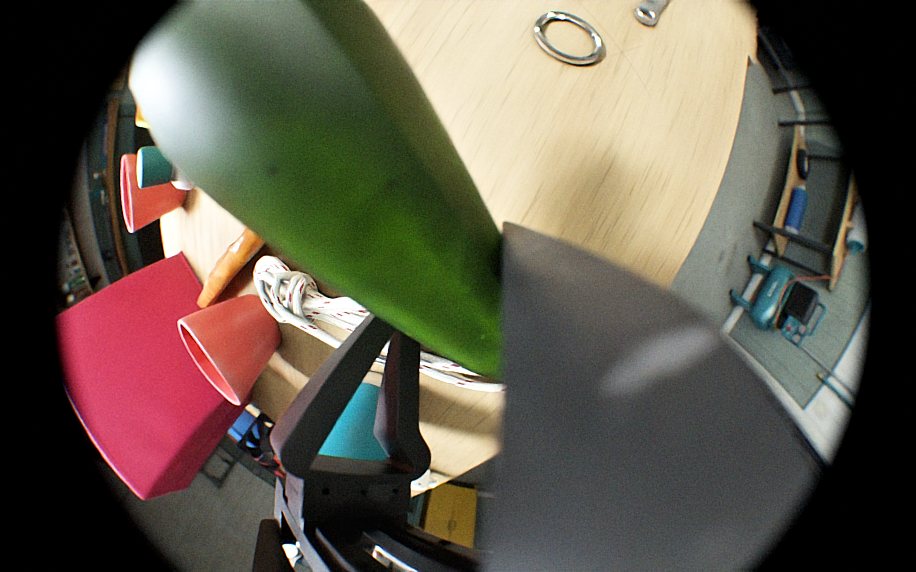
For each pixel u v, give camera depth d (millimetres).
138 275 88
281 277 134
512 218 134
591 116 97
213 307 129
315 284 164
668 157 97
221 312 130
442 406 220
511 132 110
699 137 81
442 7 67
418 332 54
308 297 154
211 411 136
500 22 72
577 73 84
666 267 132
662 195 110
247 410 389
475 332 56
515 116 105
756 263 684
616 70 76
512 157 117
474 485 2427
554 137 108
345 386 53
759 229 640
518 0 59
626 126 95
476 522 2091
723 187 639
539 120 104
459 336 55
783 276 426
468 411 220
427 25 76
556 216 130
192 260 179
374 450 135
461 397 210
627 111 90
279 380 255
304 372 229
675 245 123
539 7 61
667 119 83
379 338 68
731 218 698
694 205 106
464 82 97
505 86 96
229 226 151
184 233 160
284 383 255
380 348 67
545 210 129
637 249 131
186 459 81
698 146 84
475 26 75
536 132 108
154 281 115
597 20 57
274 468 298
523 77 92
